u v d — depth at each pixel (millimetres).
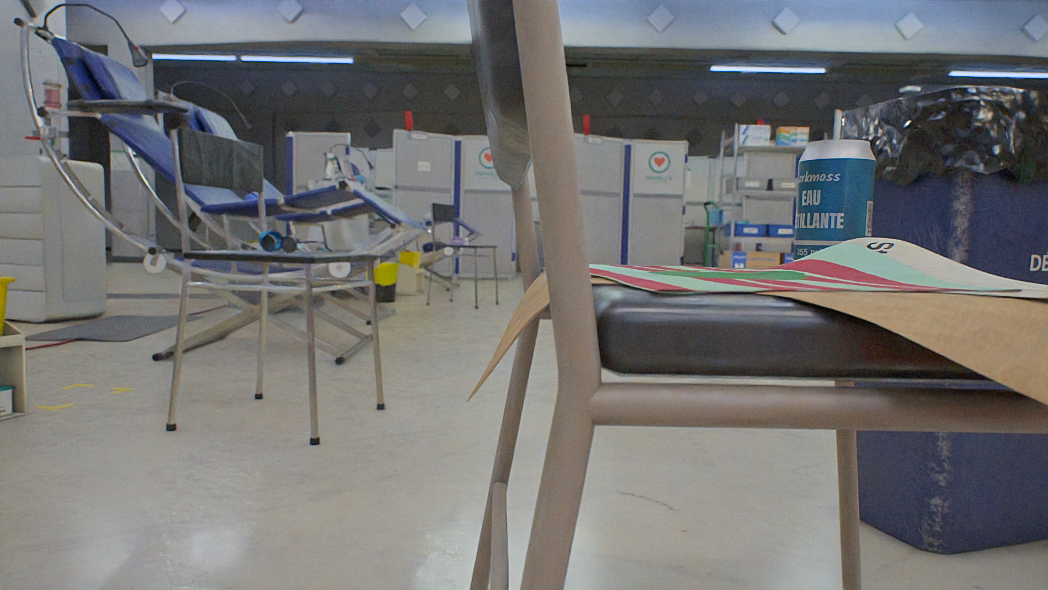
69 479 1477
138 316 4255
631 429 1987
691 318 357
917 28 10514
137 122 3139
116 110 2591
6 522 1254
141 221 11084
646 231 8930
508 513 1355
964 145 1122
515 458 1696
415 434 1880
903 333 337
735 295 371
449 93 16136
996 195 1152
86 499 1370
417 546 1200
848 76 15511
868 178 648
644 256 8955
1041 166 1155
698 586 1085
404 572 1106
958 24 10571
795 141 5938
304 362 2892
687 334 356
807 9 10598
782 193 6123
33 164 3775
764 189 5968
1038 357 329
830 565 1169
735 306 360
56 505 1337
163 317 4222
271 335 3631
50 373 2544
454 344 3486
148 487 1443
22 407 1971
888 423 358
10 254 3869
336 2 10731
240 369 2709
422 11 10715
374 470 1583
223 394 2285
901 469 1264
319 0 10734
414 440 1824
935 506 1214
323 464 1615
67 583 1045
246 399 2225
